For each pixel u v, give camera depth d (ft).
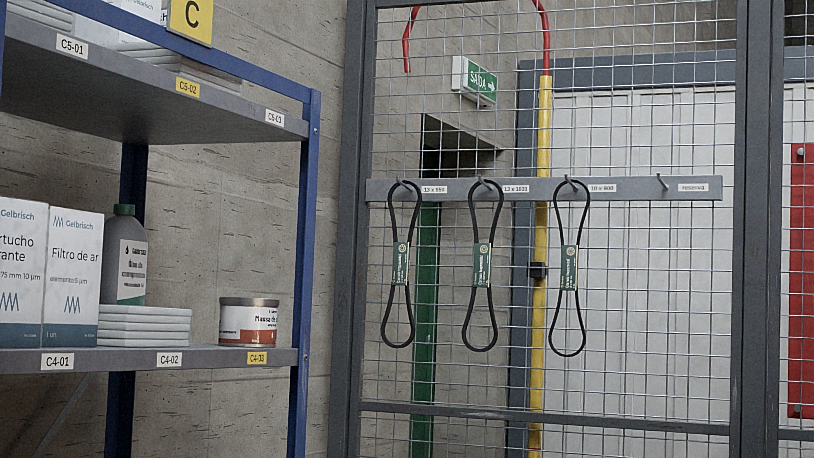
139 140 7.420
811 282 9.232
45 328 5.246
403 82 12.314
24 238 4.979
